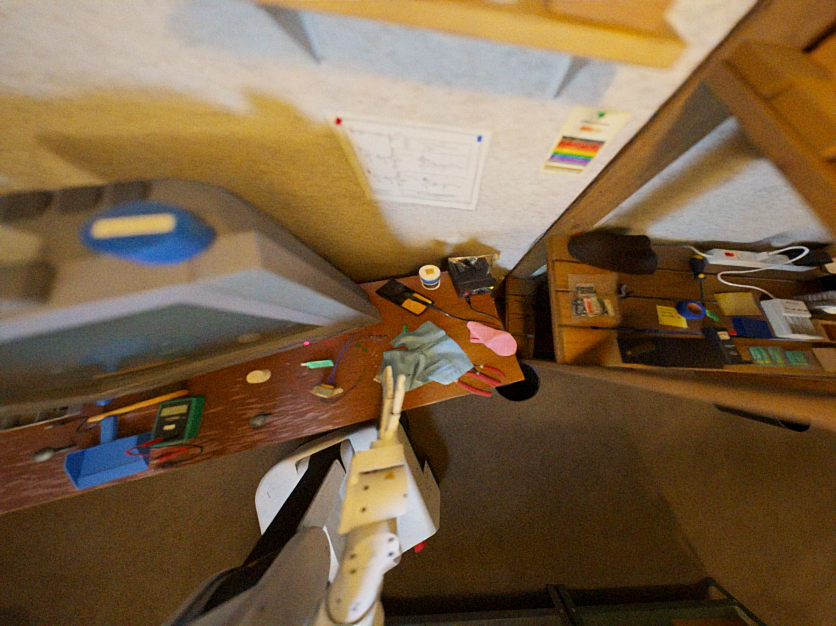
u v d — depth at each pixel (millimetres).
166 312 238
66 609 829
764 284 609
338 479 746
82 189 221
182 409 493
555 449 1220
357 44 261
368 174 461
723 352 481
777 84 192
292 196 545
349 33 252
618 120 327
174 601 864
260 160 439
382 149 400
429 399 578
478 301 712
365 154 412
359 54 270
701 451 1296
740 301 573
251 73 295
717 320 529
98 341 246
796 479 1287
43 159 465
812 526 1197
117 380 411
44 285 169
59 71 304
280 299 283
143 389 482
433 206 549
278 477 781
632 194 439
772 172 409
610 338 490
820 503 1248
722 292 581
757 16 208
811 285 627
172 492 990
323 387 533
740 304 569
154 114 357
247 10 238
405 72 286
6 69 304
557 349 488
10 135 410
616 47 181
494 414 1261
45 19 253
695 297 564
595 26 173
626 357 459
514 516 1081
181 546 925
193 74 300
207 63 287
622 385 1410
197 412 504
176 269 191
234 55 277
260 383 552
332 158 426
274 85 308
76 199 216
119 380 416
